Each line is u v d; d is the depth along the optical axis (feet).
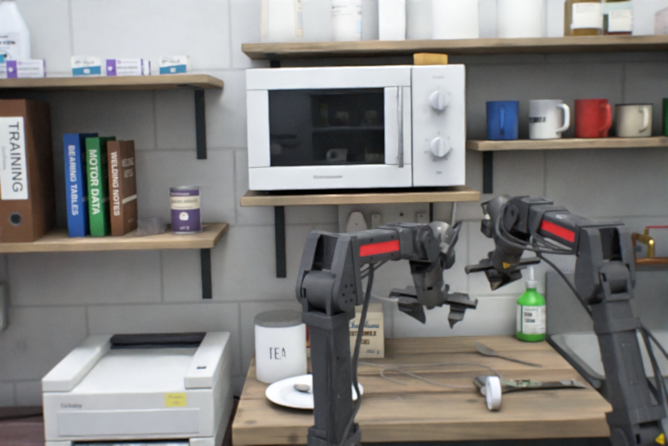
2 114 5.921
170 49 6.814
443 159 5.699
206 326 7.066
